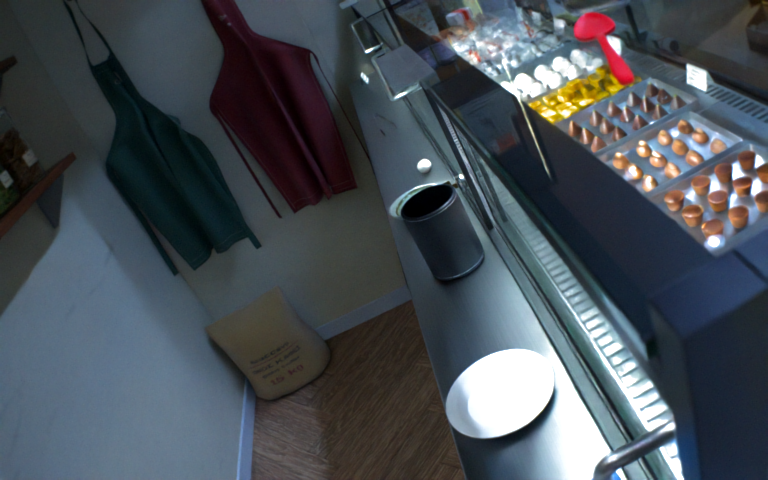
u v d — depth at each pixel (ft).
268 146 6.845
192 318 7.260
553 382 1.837
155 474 4.910
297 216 7.393
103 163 6.728
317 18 6.369
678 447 0.683
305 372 7.379
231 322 7.150
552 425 1.759
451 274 2.637
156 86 6.449
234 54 6.278
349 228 7.552
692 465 0.638
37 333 4.295
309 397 7.321
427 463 5.611
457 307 2.488
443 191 2.685
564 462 1.622
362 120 5.287
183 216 7.103
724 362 0.525
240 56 6.285
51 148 5.674
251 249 7.511
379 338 7.695
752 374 0.543
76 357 4.670
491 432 1.797
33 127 5.457
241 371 7.889
